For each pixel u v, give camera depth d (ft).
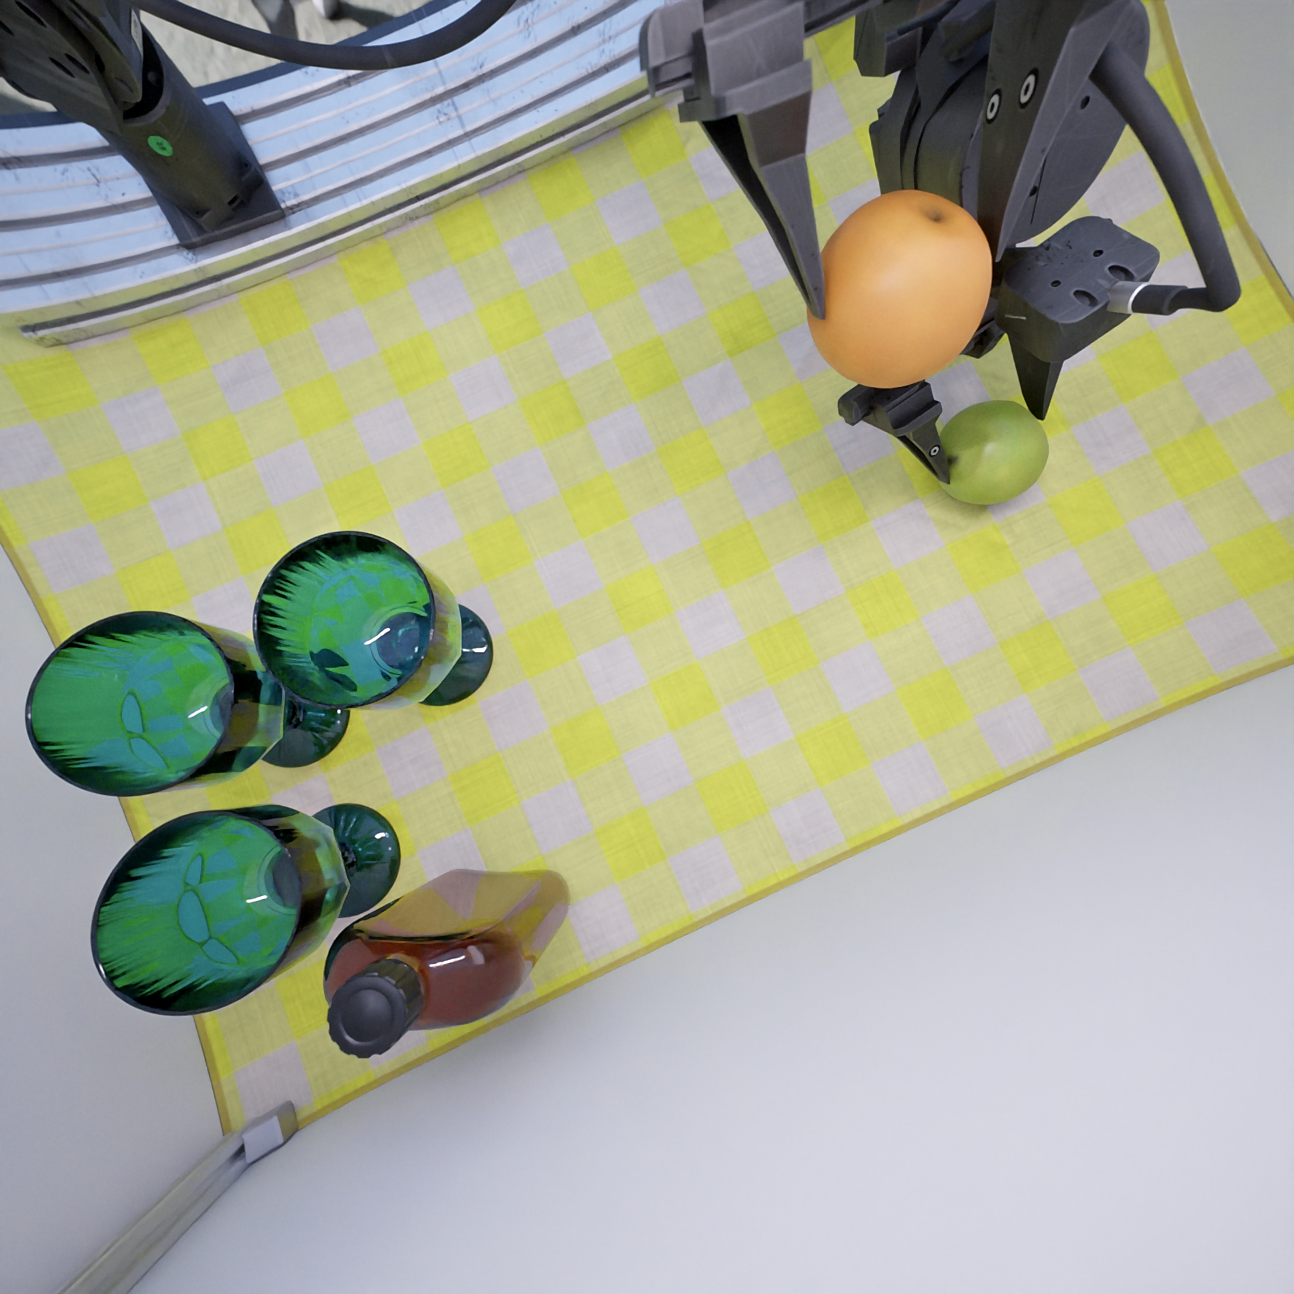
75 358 1.820
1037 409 1.584
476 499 1.758
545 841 1.660
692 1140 0.795
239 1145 1.547
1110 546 1.704
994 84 0.922
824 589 1.711
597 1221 0.742
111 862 1.609
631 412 1.774
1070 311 1.104
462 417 1.783
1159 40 1.830
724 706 1.685
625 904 1.640
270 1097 1.615
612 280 1.814
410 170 1.749
